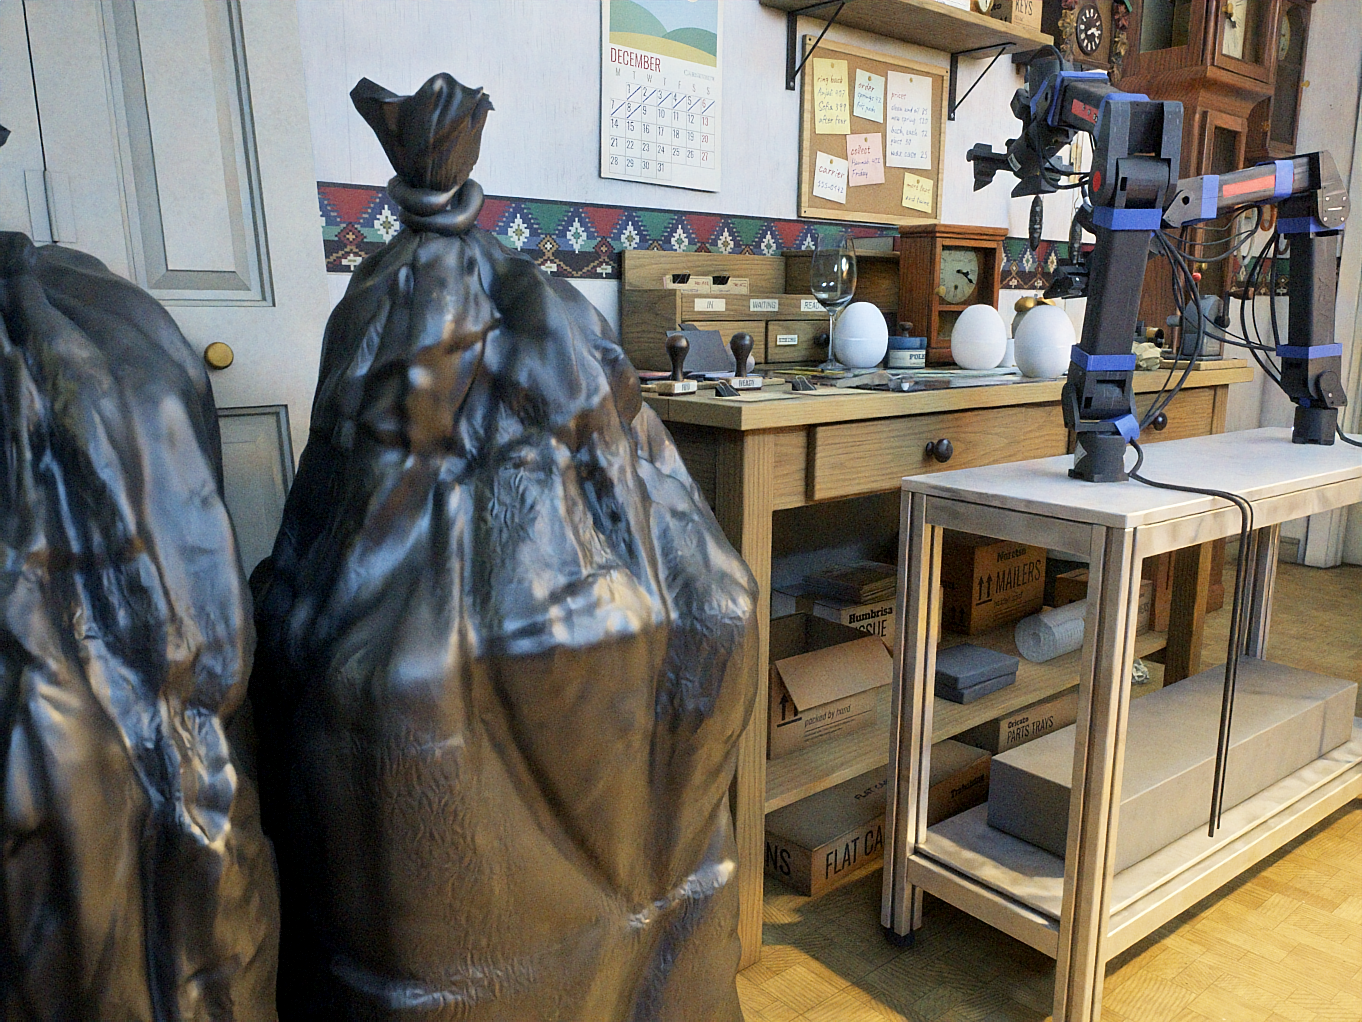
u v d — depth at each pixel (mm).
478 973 957
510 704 936
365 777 884
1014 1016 1358
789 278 2151
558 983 1004
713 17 1964
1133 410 1379
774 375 1732
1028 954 1488
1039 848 1472
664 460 1102
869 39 2245
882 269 2347
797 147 2157
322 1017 1073
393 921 916
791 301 1987
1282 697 1761
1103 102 1325
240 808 810
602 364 1029
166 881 782
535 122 1765
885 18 2128
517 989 978
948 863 1438
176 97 1282
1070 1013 1299
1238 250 3375
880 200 2327
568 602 938
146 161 1267
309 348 1384
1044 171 1508
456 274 939
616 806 1002
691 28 1935
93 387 790
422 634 885
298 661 938
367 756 878
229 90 1334
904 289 2089
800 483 1387
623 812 1010
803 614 1890
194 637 805
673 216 1980
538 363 964
